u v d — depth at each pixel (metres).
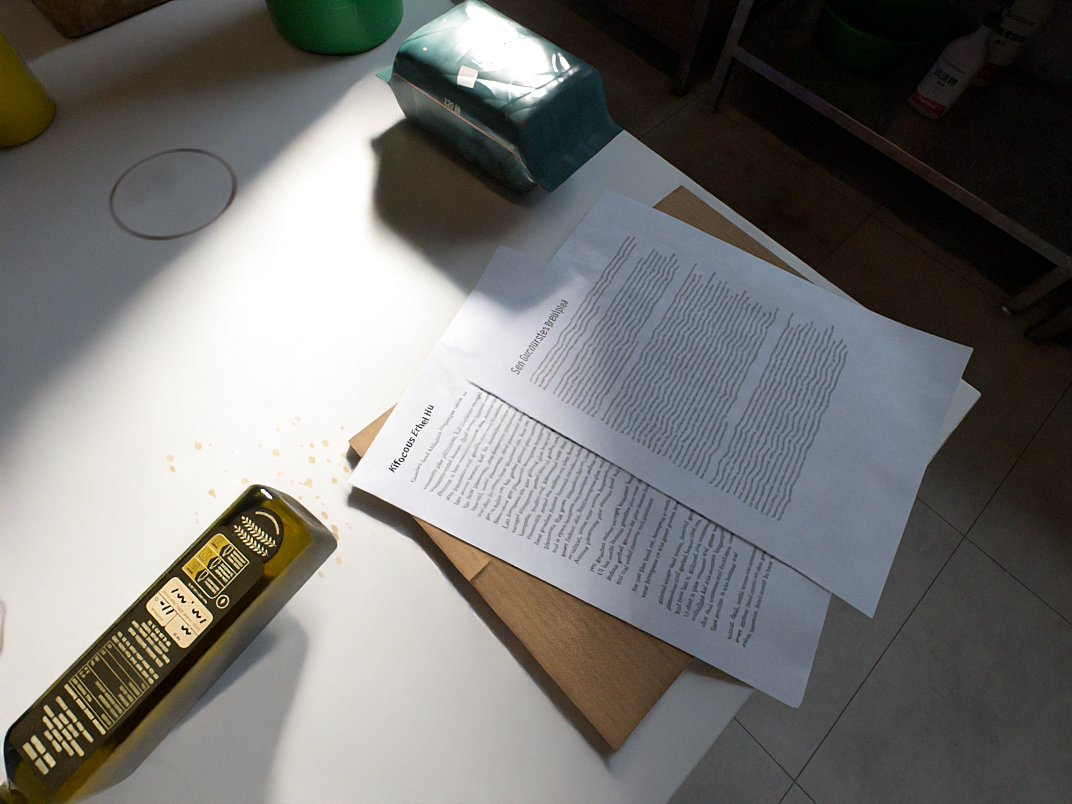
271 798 0.277
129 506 0.332
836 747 0.944
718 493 0.346
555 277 0.408
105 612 0.308
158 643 0.256
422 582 0.322
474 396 0.367
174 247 0.412
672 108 1.585
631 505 0.341
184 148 0.452
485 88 0.394
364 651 0.306
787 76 1.358
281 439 0.354
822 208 1.453
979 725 0.968
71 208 0.422
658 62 1.666
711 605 0.319
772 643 0.316
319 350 0.382
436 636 0.311
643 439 0.359
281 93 0.484
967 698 0.985
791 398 0.376
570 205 0.446
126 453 0.346
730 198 1.453
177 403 0.361
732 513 0.341
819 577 0.331
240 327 0.386
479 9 0.430
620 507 0.340
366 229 0.427
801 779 0.923
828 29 1.350
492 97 0.392
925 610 1.044
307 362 0.377
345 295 0.401
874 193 1.484
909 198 1.482
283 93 0.484
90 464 0.342
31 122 0.439
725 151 1.524
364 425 0.360
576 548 0.329
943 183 1.249
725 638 0.313
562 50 0.419
